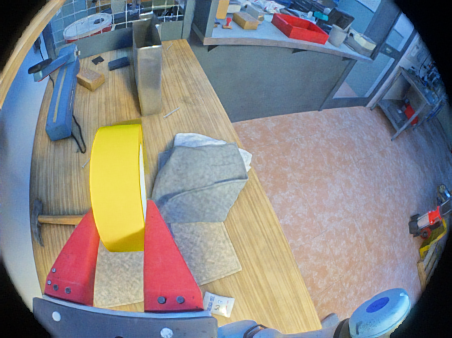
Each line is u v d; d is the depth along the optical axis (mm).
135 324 77
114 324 74
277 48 1212
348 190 1682
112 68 733
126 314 90
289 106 1868
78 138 571
